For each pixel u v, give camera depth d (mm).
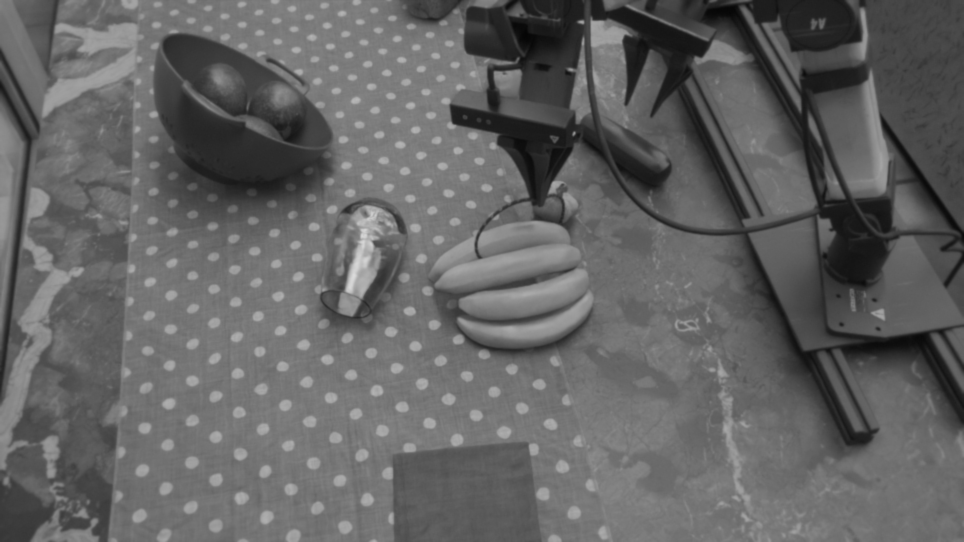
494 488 960
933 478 973
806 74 884
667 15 1078
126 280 1132
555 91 966
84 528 939
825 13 807
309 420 1014
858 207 971
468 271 1042
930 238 2097
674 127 1296
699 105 1279
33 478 973
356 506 953
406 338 1079
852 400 1001
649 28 1083
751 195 1184
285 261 1149
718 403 1028
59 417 1017
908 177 2213
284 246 1164
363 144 1275
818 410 1022
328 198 1213
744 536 934
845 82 870
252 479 971
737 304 1110
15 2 2630
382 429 1007
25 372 1052
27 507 953
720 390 1038
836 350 1034
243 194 1218
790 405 1026
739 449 993
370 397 1031
